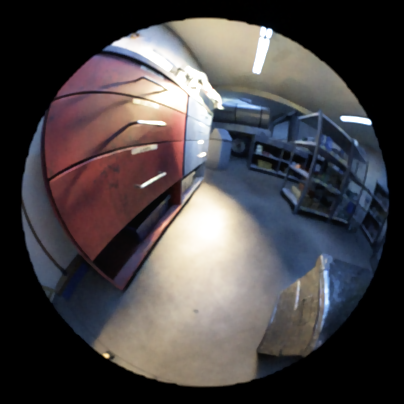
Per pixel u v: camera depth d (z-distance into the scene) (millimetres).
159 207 695
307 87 689
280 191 1564
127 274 383
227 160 2269
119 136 232
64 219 111
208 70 1318
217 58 837
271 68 728
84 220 176
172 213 825
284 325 171
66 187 113
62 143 68
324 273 173
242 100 6499
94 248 206
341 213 852
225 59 840
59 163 78
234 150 4551
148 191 455
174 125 501
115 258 432
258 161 2545
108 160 225
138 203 404
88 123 116
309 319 93
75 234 143
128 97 186
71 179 124
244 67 991
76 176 137
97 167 195
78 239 152
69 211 127
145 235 601
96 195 211
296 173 2546
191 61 837
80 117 84
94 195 204
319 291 142
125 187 320
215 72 1384
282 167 2675
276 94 1691
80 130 104
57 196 88
